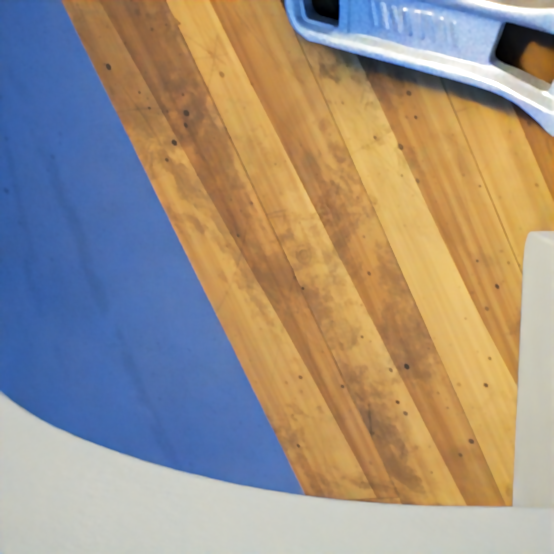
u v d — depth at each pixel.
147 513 0.075
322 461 0.571
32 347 2.042
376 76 0.469
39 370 2.060
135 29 0.510
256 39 0.486
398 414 0.538
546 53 0.435
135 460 0.081
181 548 0.072
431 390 0.524
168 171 0.535
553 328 0.140
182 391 1.931
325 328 0.535
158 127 0.527
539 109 0.428
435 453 0.539
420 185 0.482
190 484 0.078
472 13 0.429
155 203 1.785
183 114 0.518
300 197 0.510
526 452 0.156
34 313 2.004
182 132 0.522
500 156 0.461
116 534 0.073
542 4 0.416
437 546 0.072
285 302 0.538
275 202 0.517
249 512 0.075
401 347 0.521
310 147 0.497
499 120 0.455
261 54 0.488
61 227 1.891
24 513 0.075
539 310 0.147
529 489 0.154
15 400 2.122
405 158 0.480
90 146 1.792
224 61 0.497
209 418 1.931
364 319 0.523
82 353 1.995
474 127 0.461
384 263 0.506
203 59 0.501
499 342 0.498
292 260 0.527
